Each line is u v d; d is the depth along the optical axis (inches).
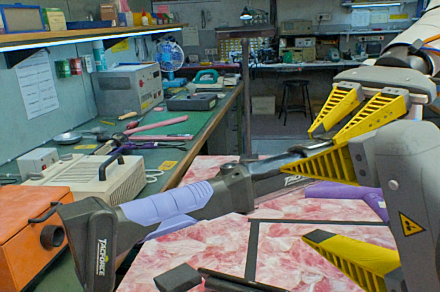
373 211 35.77
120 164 41.92
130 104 80.31
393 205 8.01
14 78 57.90
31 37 45.60
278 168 16.93
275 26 193.03
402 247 8.24
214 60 197.17
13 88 57.71
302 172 11.09
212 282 23.49
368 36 187.46
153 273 28.45
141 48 104.03
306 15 189.03
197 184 15.55
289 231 33.12
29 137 61.32
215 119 74.81
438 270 6.81
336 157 9.42
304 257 29.47
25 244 27.28
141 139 63.42
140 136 63.70
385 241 31.02
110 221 13.17
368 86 20.16
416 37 19.77
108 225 13.16
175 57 111.62
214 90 103.87
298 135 167.38
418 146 7.37
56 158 50.64
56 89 68.16
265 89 205.93
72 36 54.65
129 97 79.74
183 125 71.16
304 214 35.83
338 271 27.68
